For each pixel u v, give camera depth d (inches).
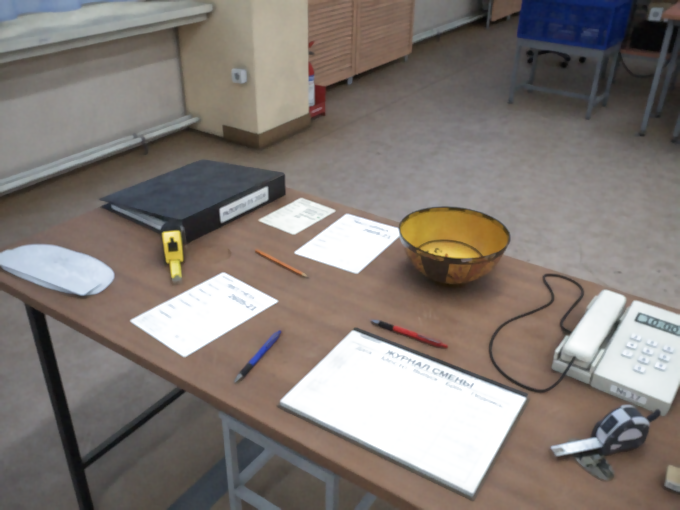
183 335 42.90
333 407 36.92
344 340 42.22
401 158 149.05
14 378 82.86
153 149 151.10
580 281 49.56
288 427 36.02
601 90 198.96
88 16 127.60
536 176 141.37
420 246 50.70
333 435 35.56
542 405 37.88
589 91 197.86
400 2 208.67
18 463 71.15
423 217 50.88
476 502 31.96
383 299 47.00
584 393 38.83
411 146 155.73
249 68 144.34
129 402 79.44
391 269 50.58
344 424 35.80
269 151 151.36
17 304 96.80
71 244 53.08
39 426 75.85
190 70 154.93
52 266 49.16
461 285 48.61
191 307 45.66
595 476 33.49
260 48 142.92
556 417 37.07
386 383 38.73
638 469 33.95
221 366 40.35
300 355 41.39
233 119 153.55
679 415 37.41
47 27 118.16
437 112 178.29
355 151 152.32
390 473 33.39
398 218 123.05
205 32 147.32
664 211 127.52
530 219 123.61
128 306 45.71
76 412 77.86
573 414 37.30
